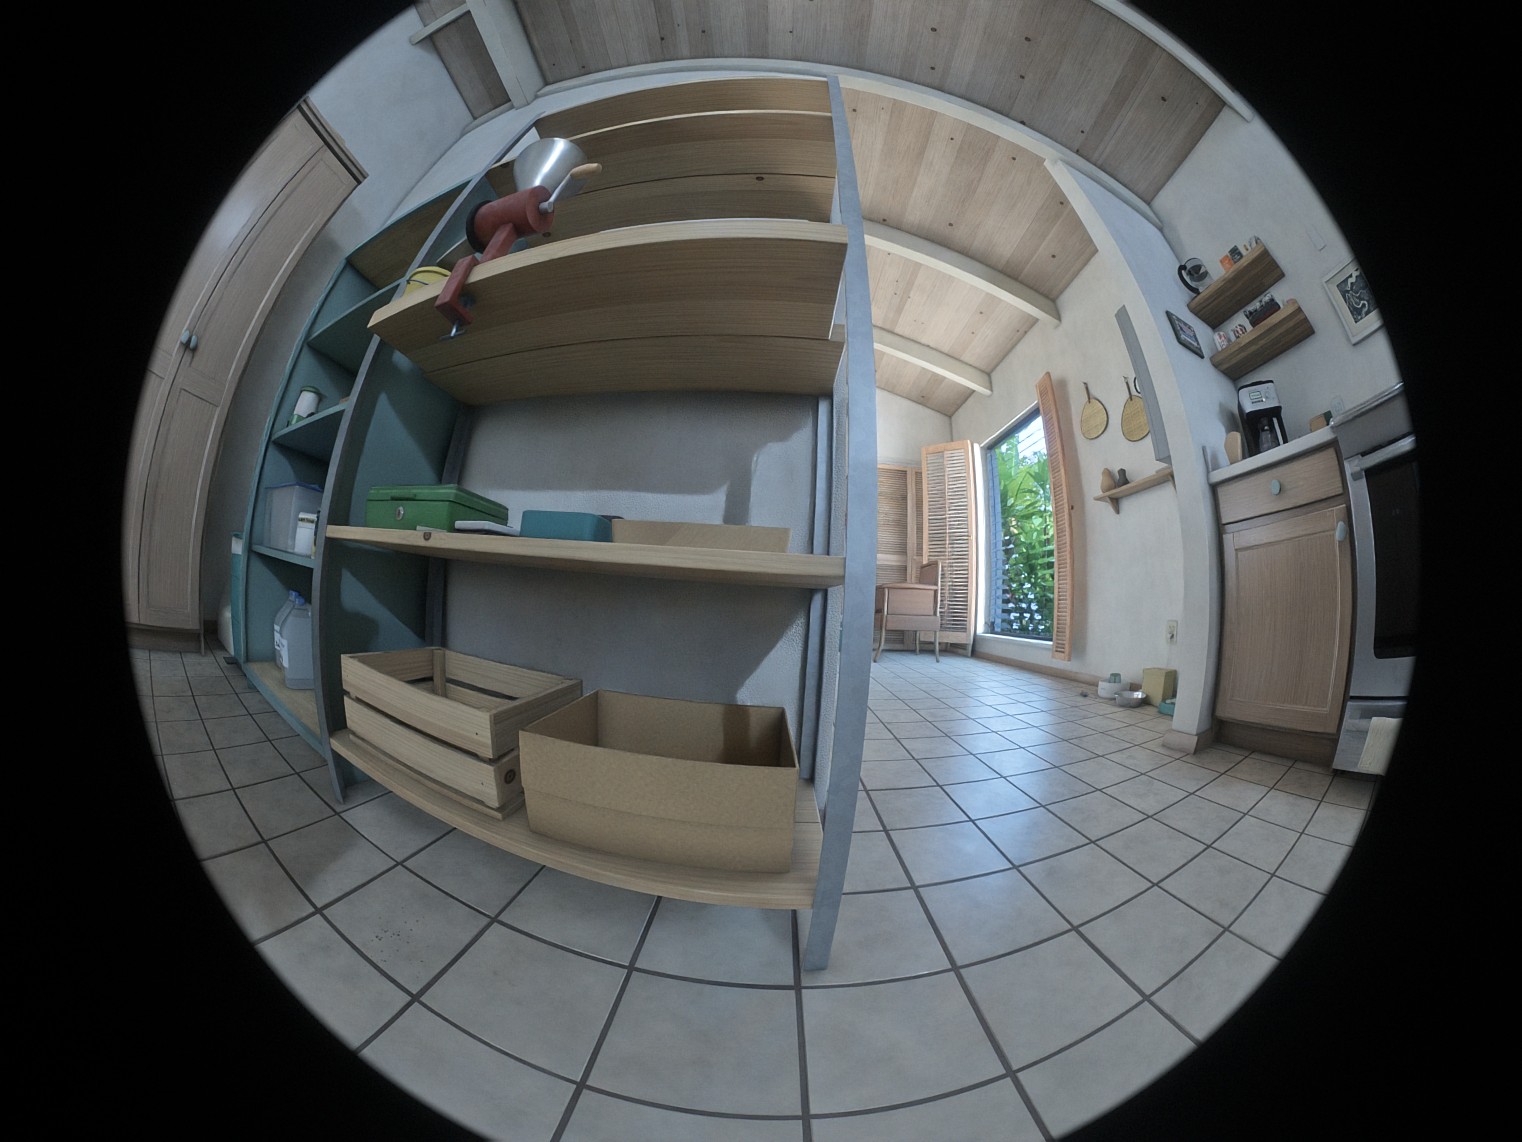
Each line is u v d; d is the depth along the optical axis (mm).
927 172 1639
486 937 244
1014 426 3096
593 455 779
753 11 687
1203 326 869
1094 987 146
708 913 419
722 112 492
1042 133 969
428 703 388
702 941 356
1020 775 867
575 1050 126
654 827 383
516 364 623
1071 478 2245
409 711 386
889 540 4189
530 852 334
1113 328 1606
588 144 524
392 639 594
